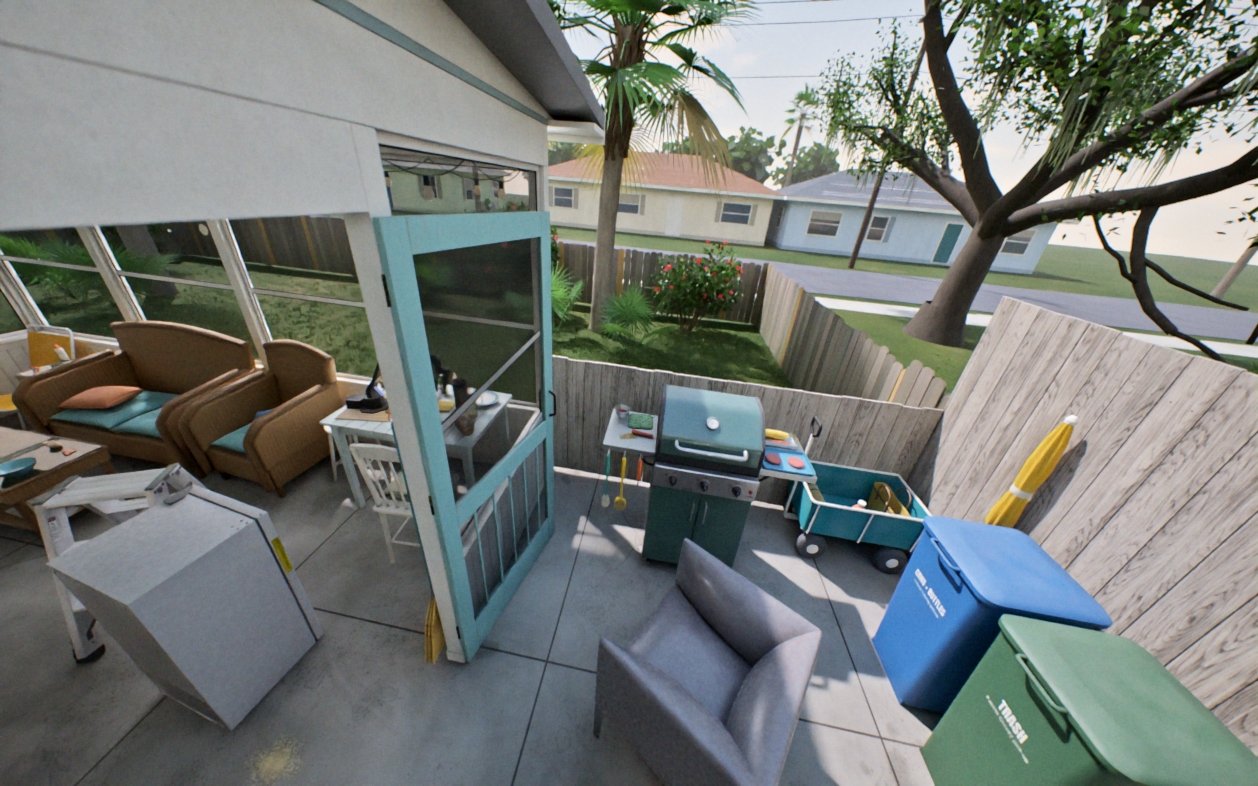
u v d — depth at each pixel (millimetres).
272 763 1610
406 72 1094
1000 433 2173
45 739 1620
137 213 582
